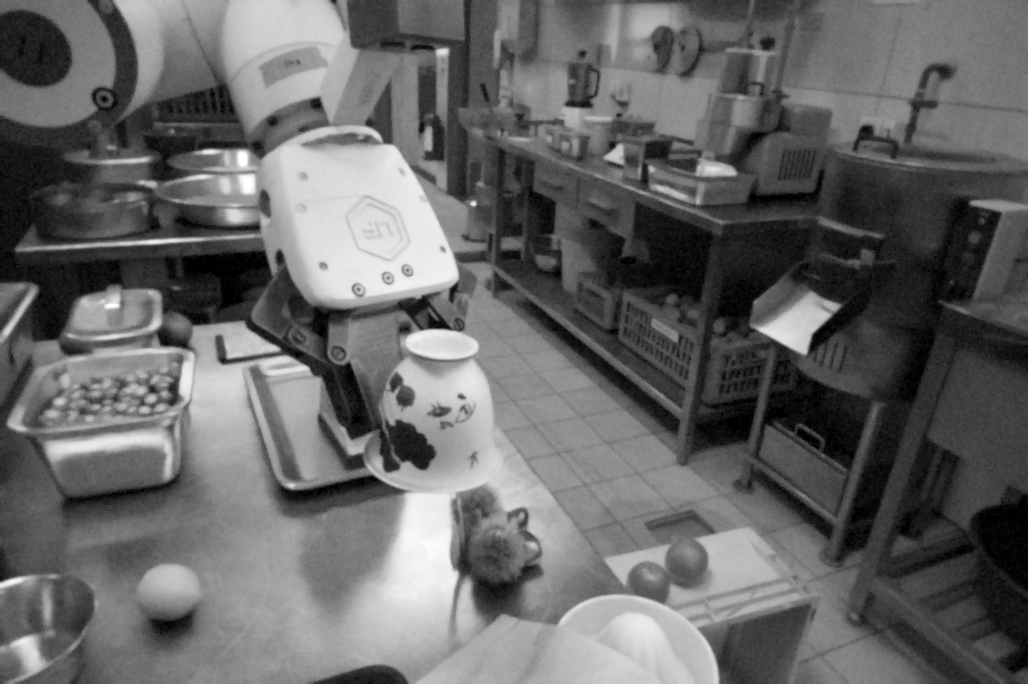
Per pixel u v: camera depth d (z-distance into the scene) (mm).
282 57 386
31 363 975
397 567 639
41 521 672
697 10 2912
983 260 1495
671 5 3066
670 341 2489
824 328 1675
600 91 3684
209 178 1905
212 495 722
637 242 3540
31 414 685
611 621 517
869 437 1779
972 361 1388
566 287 3336
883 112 2182
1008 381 1329
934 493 2184
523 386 2847
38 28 284
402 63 7046
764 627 1428
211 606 585
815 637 1696
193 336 1086
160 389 760
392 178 415
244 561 636
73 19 287
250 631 563
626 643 490
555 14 4027
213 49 403
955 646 1484
